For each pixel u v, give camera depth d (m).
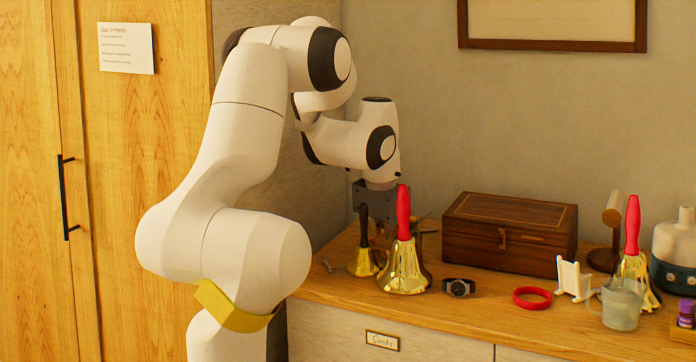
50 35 1.576
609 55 1.546
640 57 1.514
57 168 1.610
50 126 1.607
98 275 1.589
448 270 1.477
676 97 1.485
